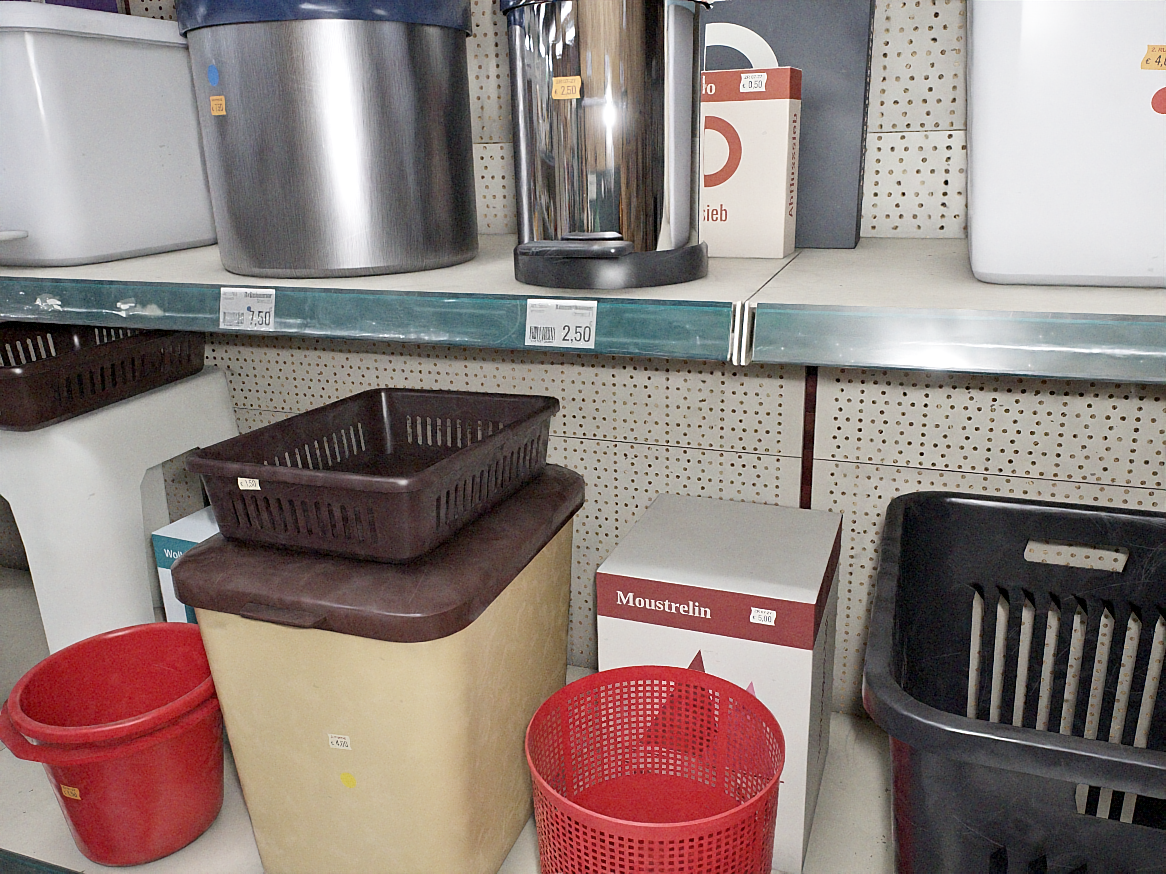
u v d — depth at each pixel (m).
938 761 0.606
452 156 0.923
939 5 1.009
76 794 1.007
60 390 1.125
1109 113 0.675
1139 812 0.932
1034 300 0.679
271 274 0.894
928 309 0.660
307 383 1.448
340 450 1.091
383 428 1.161
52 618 1.195
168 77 1.106
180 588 0.877
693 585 0.958
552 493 1.035
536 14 0.738
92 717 1.141
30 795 1.178
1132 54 0.657
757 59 0.971
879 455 1.174
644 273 0.778
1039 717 1.202
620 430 1.287
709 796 0.950
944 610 0.956
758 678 0.961
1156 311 0.628
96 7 1.278
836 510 1.214
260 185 0.866
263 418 1.499
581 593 1.388
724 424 1.232
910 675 0.952
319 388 1.443
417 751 0.860
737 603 0.945
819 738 1.082
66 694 1.112
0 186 1.004
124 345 1.199
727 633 0.959
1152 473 1.155
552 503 1.015
